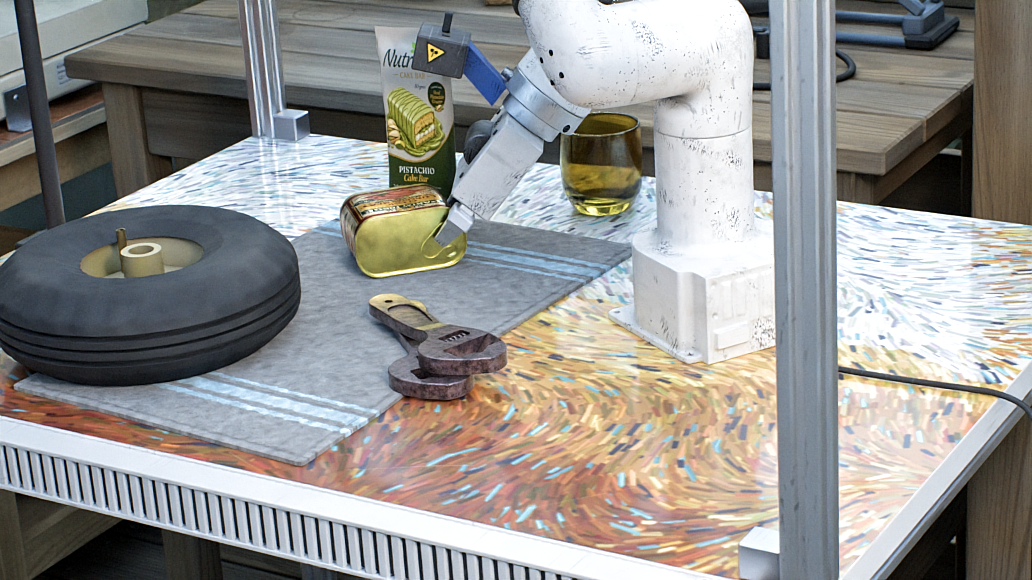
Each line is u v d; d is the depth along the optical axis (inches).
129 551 131.19
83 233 74.47
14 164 115.39
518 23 107.54
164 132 106.70
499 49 103.27
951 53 98.09
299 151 92.77
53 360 69.52
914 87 93.59
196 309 69.02
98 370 68.95
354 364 70.81
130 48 107.53
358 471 63.83
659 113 69.62
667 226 70.60
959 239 78.44
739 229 70.29
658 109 69.82
